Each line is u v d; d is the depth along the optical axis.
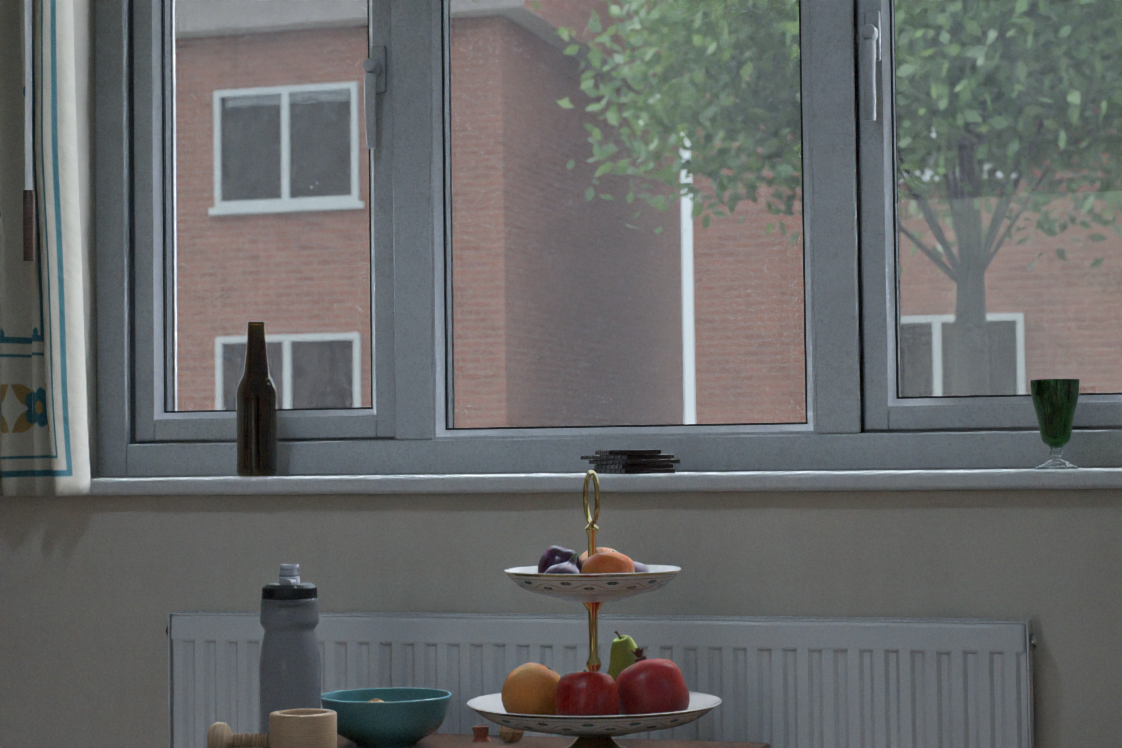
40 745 3.246
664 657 2.904
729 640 2.872
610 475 2.969
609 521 3.000
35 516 3.260
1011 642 2.766
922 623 2.801
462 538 3.062
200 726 3.092
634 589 2.519
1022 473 2.806
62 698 3.238
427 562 3.076
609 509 3.001
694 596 2.962
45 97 3.160
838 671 2.835
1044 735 2.821
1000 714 2.773
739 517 2.947
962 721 2.781
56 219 3.167
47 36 3.166
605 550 2.634
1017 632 2.764
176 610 3.188
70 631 3.237
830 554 2.910
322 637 3.041
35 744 3.248
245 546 3.159
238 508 3.164
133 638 3.207
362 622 3.024
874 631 2.817
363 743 2.681
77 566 3.237
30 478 3.191
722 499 2.955
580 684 2.481
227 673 3.085
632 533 2.990
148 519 3.205
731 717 2.869
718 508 2.956
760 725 2.859
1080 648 2.811
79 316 3.198
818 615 2.912
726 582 2.950
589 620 2.584
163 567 3.196
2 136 3.182
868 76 3.066
